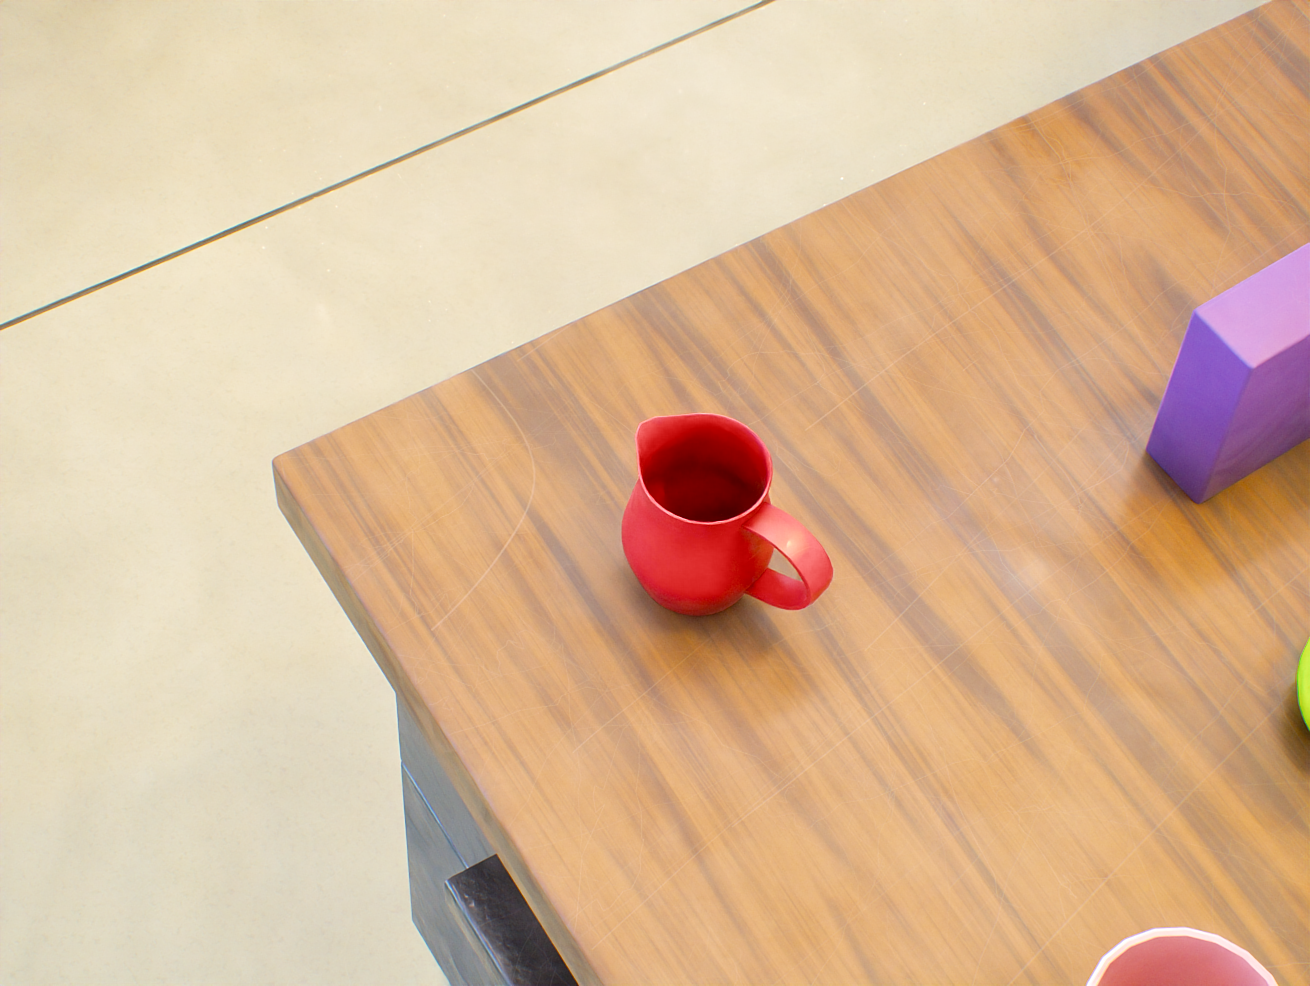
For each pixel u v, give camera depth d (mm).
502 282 1968
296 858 1729
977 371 1272
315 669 1799
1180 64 1373
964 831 1150
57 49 2061
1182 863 1147
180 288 1953
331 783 1757
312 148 2023
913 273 1299
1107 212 1323
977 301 1292
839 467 1241
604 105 2057
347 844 1736
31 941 1694
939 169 1332
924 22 2112
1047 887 1138
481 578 1203
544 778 1154
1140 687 1189
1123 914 1133
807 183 2027
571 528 1218
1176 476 1240
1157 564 1221
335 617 1820
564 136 2040
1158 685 1190
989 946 1123
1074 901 1135
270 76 2057
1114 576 1217
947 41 2103
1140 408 1265
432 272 1970
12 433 1884
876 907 1130
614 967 1111
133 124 2027
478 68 2070
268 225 1985
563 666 1182
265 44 2073
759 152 2040
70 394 1902
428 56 2074
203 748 1766
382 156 2023
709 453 1183
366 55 2072
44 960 1688
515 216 1999
